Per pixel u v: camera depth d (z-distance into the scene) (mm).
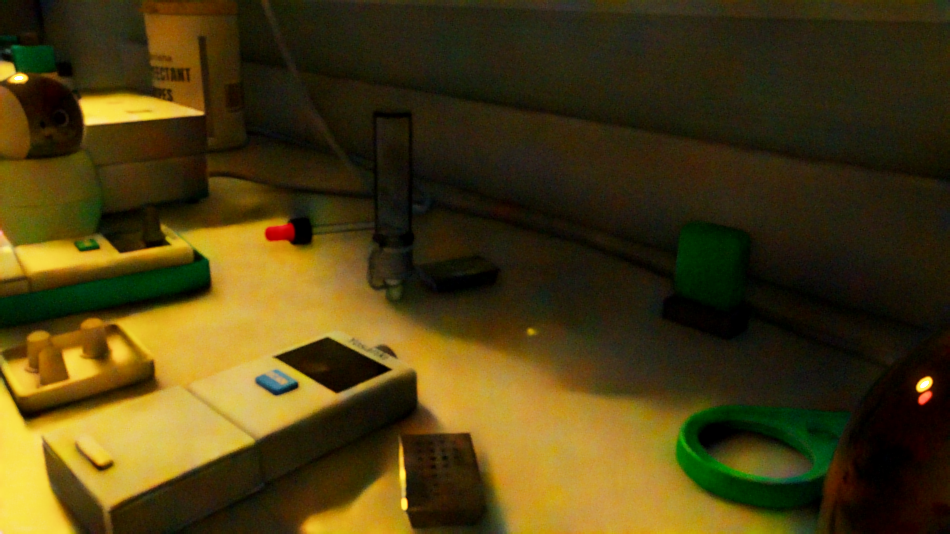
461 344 449
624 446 351
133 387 397
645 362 431
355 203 741
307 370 364
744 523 302
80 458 296
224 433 313
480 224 681
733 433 363
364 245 620
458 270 535
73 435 311
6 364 394
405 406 368
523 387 402
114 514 271
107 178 670
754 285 548
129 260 499
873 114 494
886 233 483
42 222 571
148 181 693
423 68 840
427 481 305
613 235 655
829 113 515
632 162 623
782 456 346
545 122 688
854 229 498
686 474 330
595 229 670
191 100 928
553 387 402
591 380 410
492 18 743
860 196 491
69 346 430
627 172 629
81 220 589
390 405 360
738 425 361
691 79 589
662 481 327
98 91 1491
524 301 513
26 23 2134
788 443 351
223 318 480
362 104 911
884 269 489
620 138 628
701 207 582
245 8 1138
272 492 316
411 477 307
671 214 604
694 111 593
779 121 543
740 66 557
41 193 564
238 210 713
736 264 449
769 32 536
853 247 501
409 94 836
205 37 912
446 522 295
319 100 986
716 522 302
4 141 554
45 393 371
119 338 440
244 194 768
